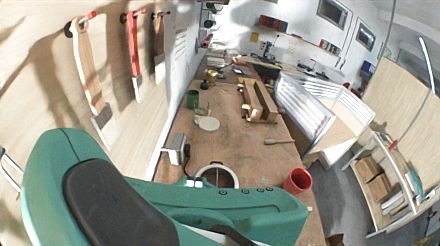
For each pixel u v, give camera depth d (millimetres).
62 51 76
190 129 729
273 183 544
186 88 1081
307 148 815
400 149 913
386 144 982
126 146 266
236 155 642
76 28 71
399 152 924
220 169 443
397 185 803
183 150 539
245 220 77
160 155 605
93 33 116
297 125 907
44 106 67
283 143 744
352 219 1016
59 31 60
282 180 559
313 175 1602
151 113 399
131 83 260
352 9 1529
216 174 454
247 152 664
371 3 1183
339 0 1505
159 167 530
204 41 1078
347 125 1341
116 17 149
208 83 1084
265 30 2256
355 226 922
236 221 82
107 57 164
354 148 1996
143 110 341
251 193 128
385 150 923
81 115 131
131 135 288
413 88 656
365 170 1279
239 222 79
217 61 1598
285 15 2010
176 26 531
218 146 669
